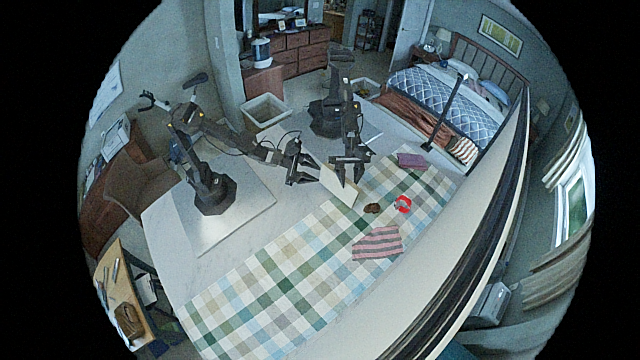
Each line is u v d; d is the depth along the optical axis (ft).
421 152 3.616
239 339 1.827
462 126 6.402
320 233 2.655
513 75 7.257
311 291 2.258
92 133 2.593
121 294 1.934
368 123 3.807
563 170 3.832
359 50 13.512
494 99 7.919
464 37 8.221
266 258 2.411
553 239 3.220
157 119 5.276
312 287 2.284
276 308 2.103
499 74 7.990
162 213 2.516
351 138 2.309
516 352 1.807
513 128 1.405
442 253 0.987
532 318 2.209
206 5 3.356
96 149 3.185
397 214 2.893
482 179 1.504
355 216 2.825
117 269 2.158
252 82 5.751
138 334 1.547
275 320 2.025
